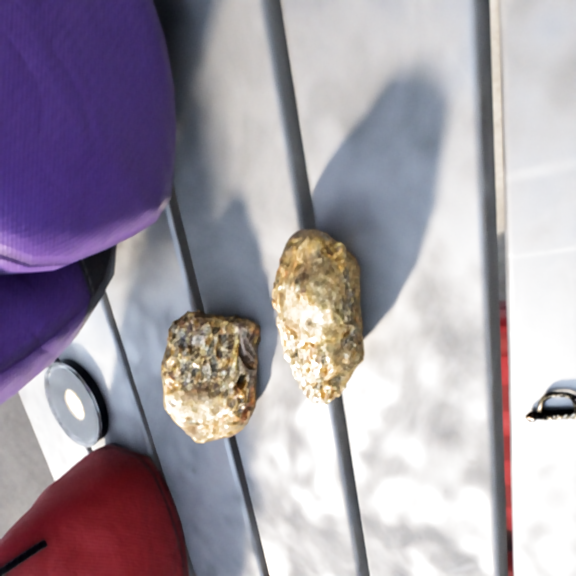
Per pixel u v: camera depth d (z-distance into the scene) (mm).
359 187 201
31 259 165
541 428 201
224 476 321
